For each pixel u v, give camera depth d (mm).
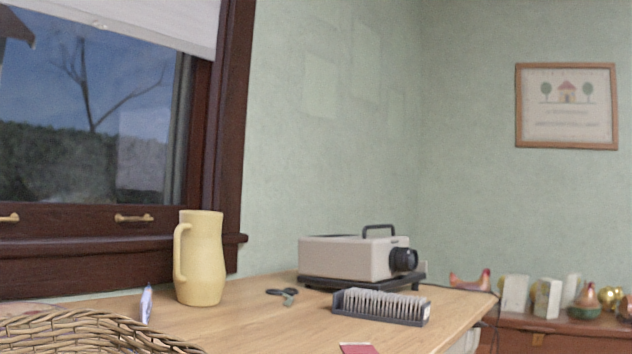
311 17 1661
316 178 1724
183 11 1184
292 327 904
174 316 903
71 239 935
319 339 837
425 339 848
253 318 948
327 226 1799
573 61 2087
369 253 1137
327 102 1769
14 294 788
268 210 1503
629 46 1904
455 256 2417
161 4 1120
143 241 1058
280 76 1528
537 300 1798
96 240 966
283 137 1554
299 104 1621
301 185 1648
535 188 2193
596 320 1622
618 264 1912
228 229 1322
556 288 1718
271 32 1478
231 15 1301
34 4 820
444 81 2498
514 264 2231
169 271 1148
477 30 2393
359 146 1986
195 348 456
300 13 1604
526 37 2235
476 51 2396
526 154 2228
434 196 2505
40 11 836
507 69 2296
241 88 1344
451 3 2481
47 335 474
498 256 2283
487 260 2316
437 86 2521
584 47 2051
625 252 1895
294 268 1630
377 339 848
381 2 2140
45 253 838
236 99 1329
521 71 2237
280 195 1552
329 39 1767
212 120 1305
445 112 2490
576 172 2072
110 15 995
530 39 2222
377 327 928
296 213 1629
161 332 488
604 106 1985
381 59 2144
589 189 2028
